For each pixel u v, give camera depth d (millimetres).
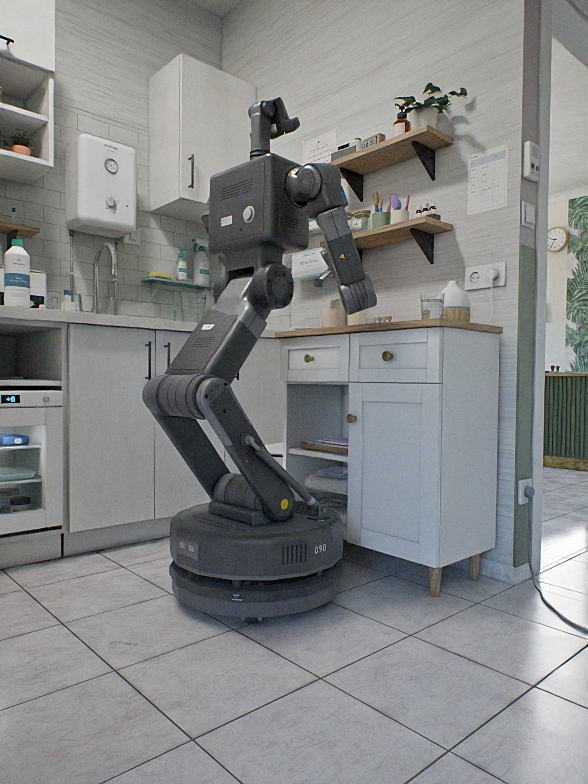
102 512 2143
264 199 1579
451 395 1718
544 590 1826
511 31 1893
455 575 1959
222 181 1707
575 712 1150
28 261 2017
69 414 2058
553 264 6033
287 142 2733
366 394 1884
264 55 2858
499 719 1123
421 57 2159
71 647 1403
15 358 2452
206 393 1424
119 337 2171
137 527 2310
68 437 2066
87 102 2646
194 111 2660
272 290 1611
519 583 1884
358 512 1913
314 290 2602
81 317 2051
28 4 2165
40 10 2195
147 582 1857
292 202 1626
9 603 1672
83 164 2435
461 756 1011
